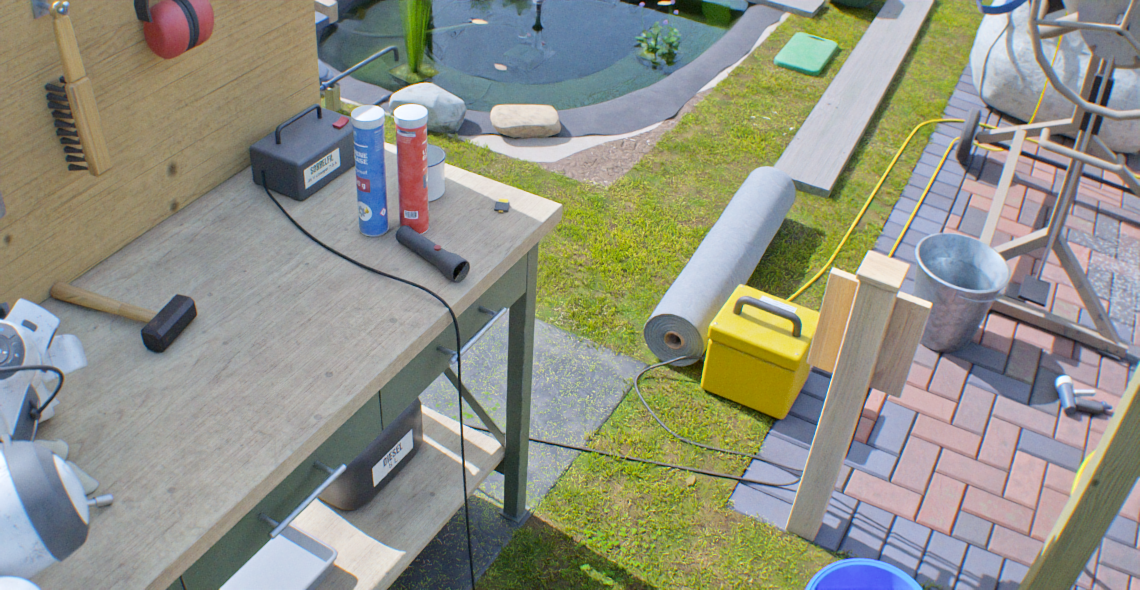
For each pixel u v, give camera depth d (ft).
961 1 17.556
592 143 12.667
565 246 10.902
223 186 6.447
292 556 6.698
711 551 7.700
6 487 2.513
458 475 7.386
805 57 14.809
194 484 4.451
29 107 4.932
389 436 7.047
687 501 8.114
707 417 8.894
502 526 7.861
